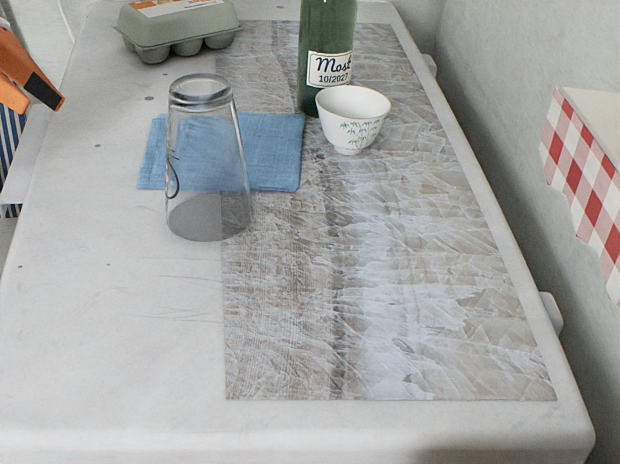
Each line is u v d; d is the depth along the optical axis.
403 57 1.019
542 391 0.609
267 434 0.598
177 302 0.696
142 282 0.715
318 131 0.880
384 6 1.161
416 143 0.860
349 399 0.614
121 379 0.638
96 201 0.804
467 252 0.727
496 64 0.999
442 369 0.628
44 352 0.662
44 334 0.677
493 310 0.673
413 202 0.782
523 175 0.945
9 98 0.608
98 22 1.136
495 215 0.770
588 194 0.289
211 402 0.619
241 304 0.687
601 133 0.281
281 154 0.838
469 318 0.667
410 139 0.866
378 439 0.593
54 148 0.881
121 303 0.698
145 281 0.716
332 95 0.834
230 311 0.681
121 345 0.664
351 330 0.661
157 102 0.944
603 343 0.753
